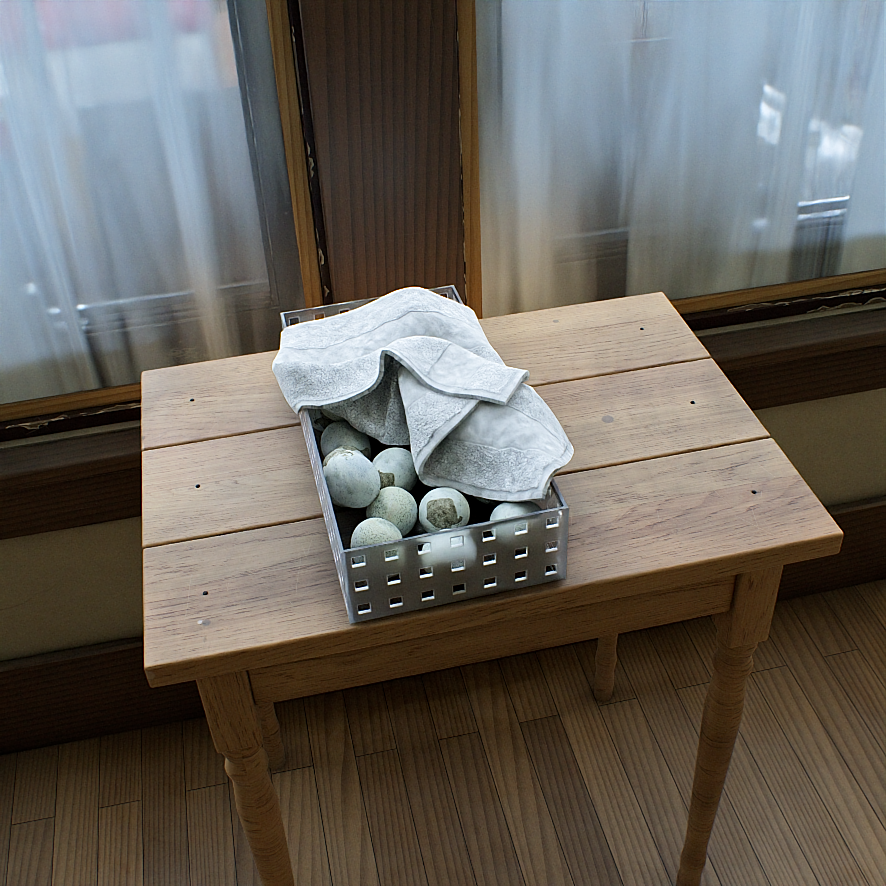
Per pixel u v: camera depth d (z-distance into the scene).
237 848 1.360
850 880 1.290
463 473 0.885
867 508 1.566
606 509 0.911
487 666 1.578
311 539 0.896
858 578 1.659
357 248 1.137
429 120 1.070
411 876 1.321
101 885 1.324
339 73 1.023
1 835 1.384
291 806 1.406
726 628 0.978
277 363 0.931
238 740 0.911
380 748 1.472
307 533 0.902
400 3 0.996
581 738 1.472
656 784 1.410
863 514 1.572
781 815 1.365
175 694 1.481
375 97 1.044
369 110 1.051
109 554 1.333
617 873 1.313
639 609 0.932
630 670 1.561
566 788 1.411
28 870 1.343
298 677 0.889
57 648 1.408
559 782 1.419
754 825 1.356
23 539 1.291
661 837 1.349
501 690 1.542
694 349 1.094
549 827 1.367
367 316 0.985
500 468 0.867
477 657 0.922
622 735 1.473
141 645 1.413
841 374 1.399
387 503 0.859
